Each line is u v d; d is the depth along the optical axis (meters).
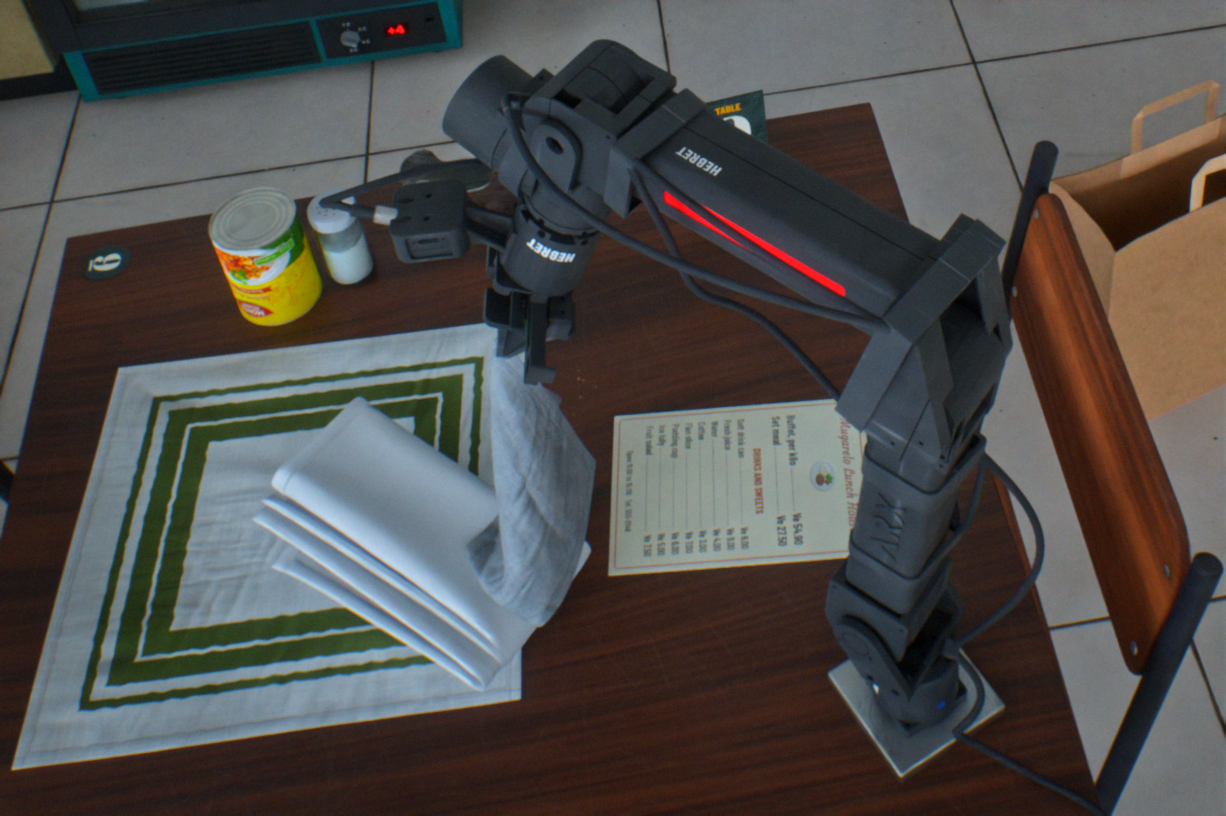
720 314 1.475
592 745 1.175
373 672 1.229
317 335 1.489
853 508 1.309
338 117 2.848
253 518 1.283
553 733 1.184
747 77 2.855
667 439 1.372
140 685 1.234
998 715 1.166
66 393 1.457
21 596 1.301
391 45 2.893
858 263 0.888
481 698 1.208
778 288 1.494
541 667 1.224
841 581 1.086
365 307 1.511
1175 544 1.194
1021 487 2.182
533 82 1.028
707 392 1.409
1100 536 1.339
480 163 1.064
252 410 1.427
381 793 1.159
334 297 1.523
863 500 1.014
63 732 1.209
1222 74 2.777
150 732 1.205
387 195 1.622
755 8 3.001
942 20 2.938
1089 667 1.982
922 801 1.128
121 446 1.407
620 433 1.380
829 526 1.298
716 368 1.429
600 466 1.358
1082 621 2.028
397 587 1.239
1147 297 2.079
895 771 1.135
